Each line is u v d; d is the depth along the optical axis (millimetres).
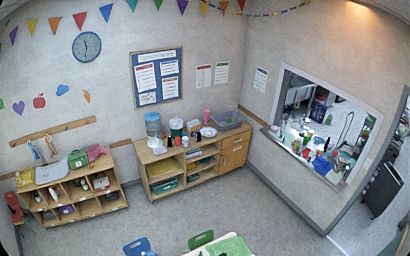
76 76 1734
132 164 2637
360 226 2147
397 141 2324
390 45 1059
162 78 2271
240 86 2981
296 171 2418
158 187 2716
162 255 1968
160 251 2010
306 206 2354
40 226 1847
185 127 2777
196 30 2196
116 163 2490
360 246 1850
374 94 1357
